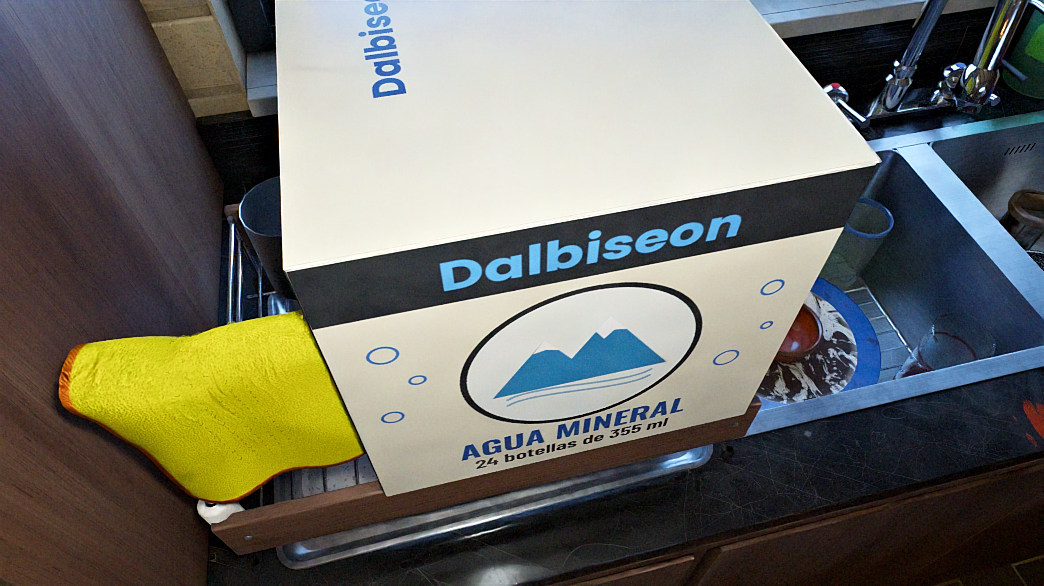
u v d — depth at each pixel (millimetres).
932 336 975
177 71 830
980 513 883
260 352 378
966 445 705
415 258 329
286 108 385
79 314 495
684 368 487
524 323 395
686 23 436
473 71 406
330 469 686
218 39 812
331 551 636
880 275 1061
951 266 919
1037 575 1501
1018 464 721
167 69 802
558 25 435
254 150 916
